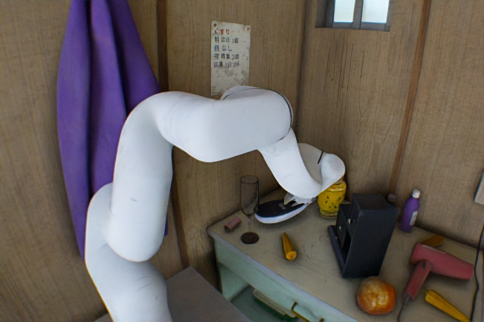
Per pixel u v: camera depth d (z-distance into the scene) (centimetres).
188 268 75.3
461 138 78.3
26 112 39.0
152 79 48.9
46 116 41.8
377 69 88.9
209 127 31.9
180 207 74.3
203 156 33.1
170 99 36.9
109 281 34.8
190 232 79.8
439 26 73.9
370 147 97.8
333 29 94.3
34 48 37.7
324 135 108.2
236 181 92.3
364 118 96.4
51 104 42.0
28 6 35.3
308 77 105.8
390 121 90.9
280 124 41.6
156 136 36.8
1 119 36.2
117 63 41.7
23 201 41.2
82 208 45.2
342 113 101.1
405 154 90.5
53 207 45.9
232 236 81.9
